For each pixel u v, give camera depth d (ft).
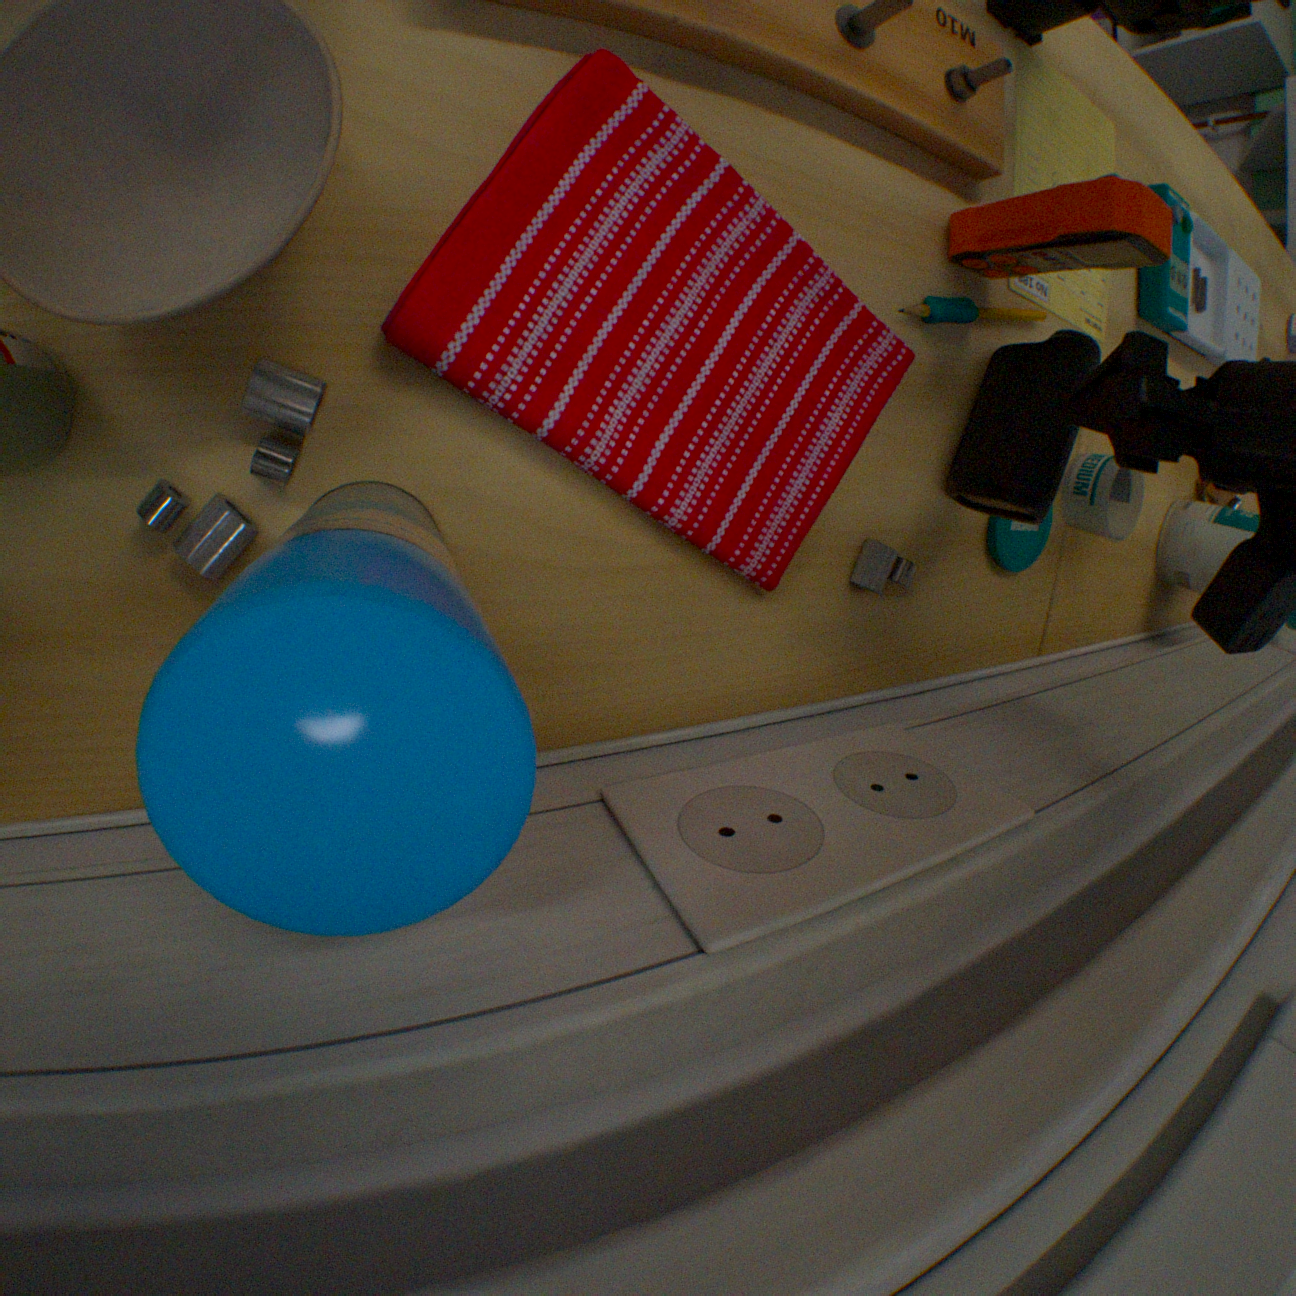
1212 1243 0.369
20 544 0.578
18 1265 0.208
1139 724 0.940
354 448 0.752
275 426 0.672
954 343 1.103
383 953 0.469
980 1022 0.548
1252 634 0.649
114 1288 0.226
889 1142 0.304
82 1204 0.273
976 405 1.135
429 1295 0.209
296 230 0.481
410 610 0.261
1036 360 1.006
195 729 0.229
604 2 0.573
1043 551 1.459
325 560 0.284
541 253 0.719
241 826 0.252
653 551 0.996
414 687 0.268
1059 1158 0.504
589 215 0.726
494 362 0.736
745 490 0.983
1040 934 0.663
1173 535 1.709
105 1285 0.225
